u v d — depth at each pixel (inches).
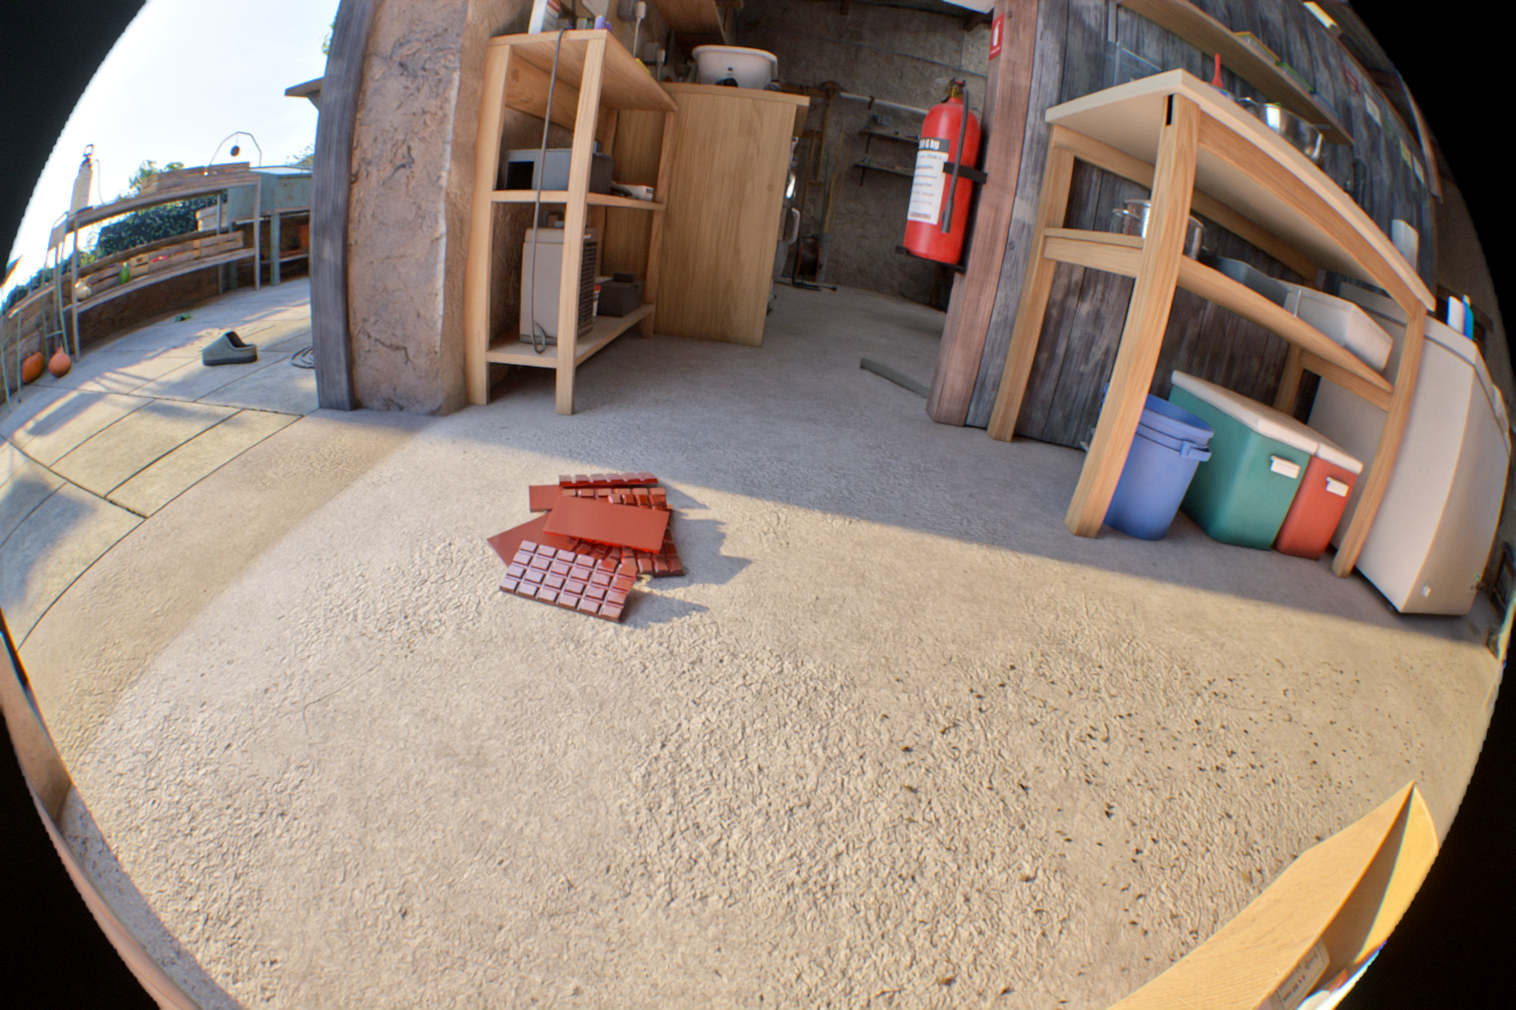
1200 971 6.89
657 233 69.05
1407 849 4.94
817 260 162.25
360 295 38.41
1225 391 45.81
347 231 35.63
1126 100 30.14
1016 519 40.39
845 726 21.18
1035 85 42.50
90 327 61.04
